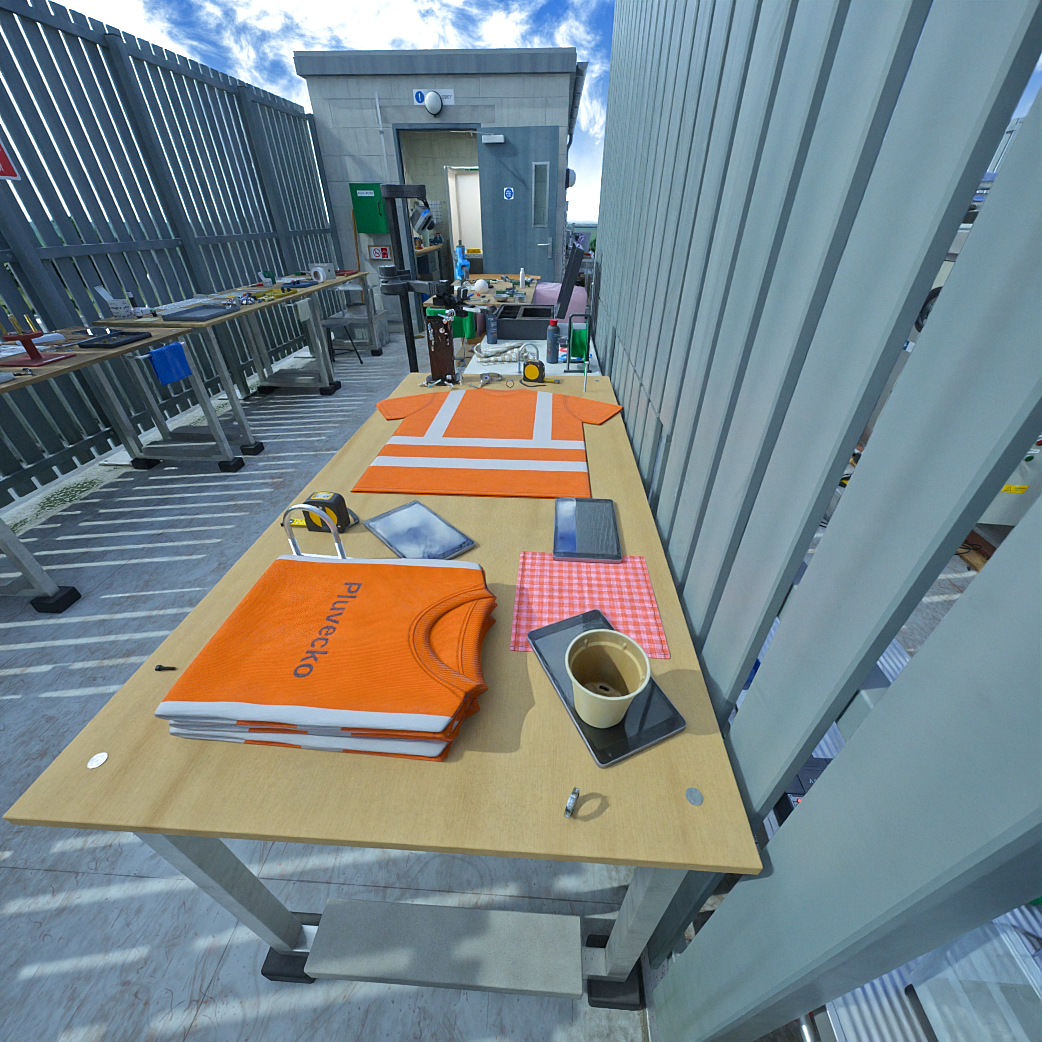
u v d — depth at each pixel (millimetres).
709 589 621
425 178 7443
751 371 514
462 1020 879
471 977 820
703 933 601
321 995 907
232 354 3620
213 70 3447
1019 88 238
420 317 5800
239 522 2282
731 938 516
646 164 1188
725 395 588
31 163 2281
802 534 409
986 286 238
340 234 5289
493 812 457
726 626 559
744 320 538
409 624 586
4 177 2097
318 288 3584
